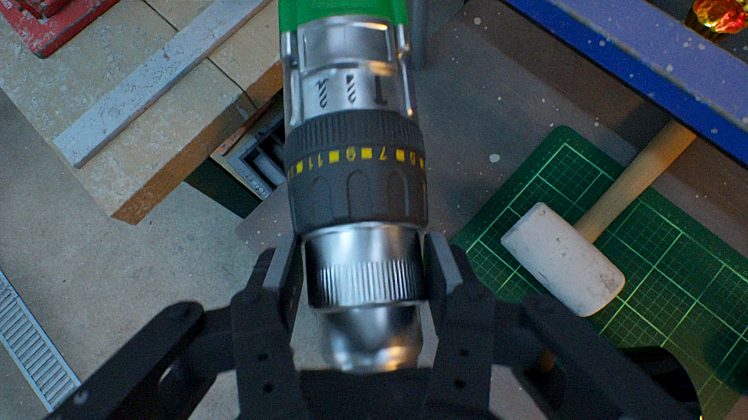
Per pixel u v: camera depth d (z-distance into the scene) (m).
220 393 1.148
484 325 0.106
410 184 0.147
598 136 0.466
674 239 0.427
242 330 0.105
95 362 1.200
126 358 0.096
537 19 0.290
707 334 0.401
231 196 0.581
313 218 0.143
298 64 0.153
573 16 0.267
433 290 0.141
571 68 0.491
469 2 0.527
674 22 0.258
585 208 0.443
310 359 1.151
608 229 0.435
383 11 0.156
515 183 0.457
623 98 0.475
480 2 0.525
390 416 0.083
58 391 1.185
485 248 0.441
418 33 0.442
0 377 1.213
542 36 0.505
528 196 0.452
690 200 0.439
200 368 0.113
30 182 1.376
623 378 0.090
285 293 0.127
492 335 0.095
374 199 0.139
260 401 0.079
